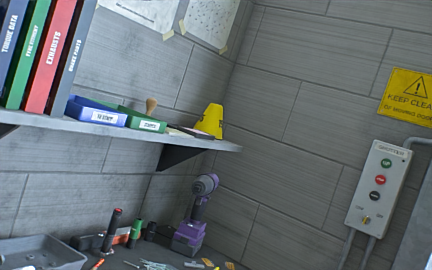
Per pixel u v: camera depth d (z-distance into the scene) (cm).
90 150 116.0
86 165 116.5
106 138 119.4
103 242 110.4
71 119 84.5
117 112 97.6
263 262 148.0
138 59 120.2
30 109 76.5
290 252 143.7
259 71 156.4
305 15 150.1
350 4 142.8
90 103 102.0
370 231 126.4
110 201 128.8
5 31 68.5
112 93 116.1
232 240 154.6
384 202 125.3
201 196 130.5
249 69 158.5
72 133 109.3
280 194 147.5
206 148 134.3
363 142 136.0
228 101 161.5
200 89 148.8
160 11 121.5
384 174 126.1
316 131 143.7
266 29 156.9
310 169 143.3
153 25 120.9
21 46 72.1
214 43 147.2
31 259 96.8
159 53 126.4
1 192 97.9
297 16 151.5
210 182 126.4
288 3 153.7
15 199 101.6
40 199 107.6
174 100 138.8
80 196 118.3
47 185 108.0
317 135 143.4
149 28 120.1
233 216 155.4
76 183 115.6
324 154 141.5
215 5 141.3
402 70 132.4
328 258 137.5
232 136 159.0
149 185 141.9
